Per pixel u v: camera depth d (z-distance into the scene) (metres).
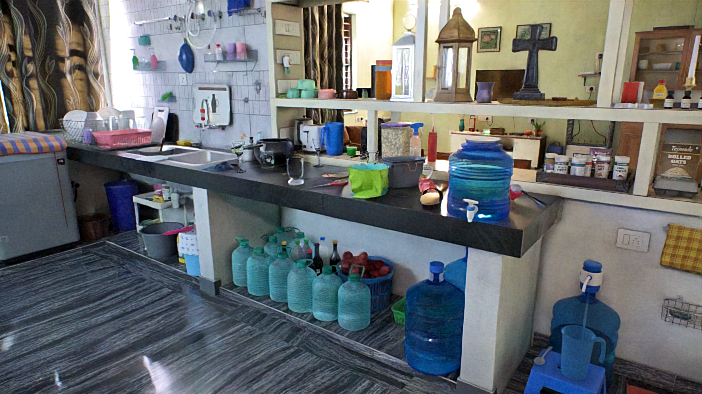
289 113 3.138
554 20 6.573
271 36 2.922
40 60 3.796
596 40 6.317
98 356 2.269
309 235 3.151
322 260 3.127
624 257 2.011
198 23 3.307
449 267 2.547
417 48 2.343
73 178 4.186
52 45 3.787
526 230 1.658
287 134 3.140
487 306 1.789
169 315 2.663
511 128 7.254
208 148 3.557
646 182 1.869
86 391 2.014
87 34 3.975
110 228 4.072
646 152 1.847
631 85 1.939
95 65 4.058
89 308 2.746
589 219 2.064
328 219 3.014
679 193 1.838
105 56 4.254
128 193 3.924
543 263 2.230
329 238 3.045
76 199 4.234
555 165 2.100
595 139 6.579
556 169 2.096
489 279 1.761
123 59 4.086
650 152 1.839
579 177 2.029
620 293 2.052
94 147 3.485
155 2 3.634
